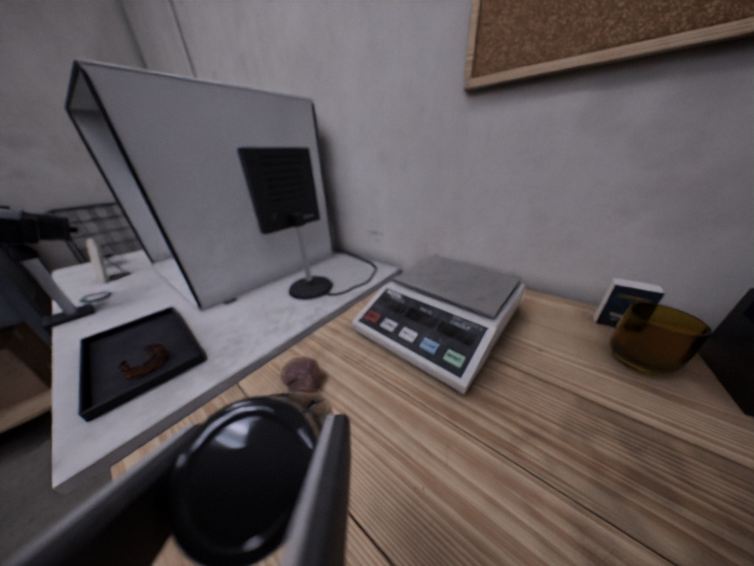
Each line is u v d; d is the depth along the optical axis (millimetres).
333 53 636
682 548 193
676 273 407
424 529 209
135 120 430
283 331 520
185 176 506
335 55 634
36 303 1344
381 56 563
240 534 66
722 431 270
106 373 428
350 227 868
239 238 627
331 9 592
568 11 355
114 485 63
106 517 55
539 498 224
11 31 1081
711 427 274
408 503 225
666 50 319
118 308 631
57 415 363
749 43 291
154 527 66
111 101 403
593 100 387
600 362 362
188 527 65
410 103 565
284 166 539
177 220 516
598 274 474
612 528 205
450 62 485
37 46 1139
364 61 593
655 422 281
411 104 564
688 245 386
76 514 55
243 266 654
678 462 245
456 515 216
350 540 205
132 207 809
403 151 624
